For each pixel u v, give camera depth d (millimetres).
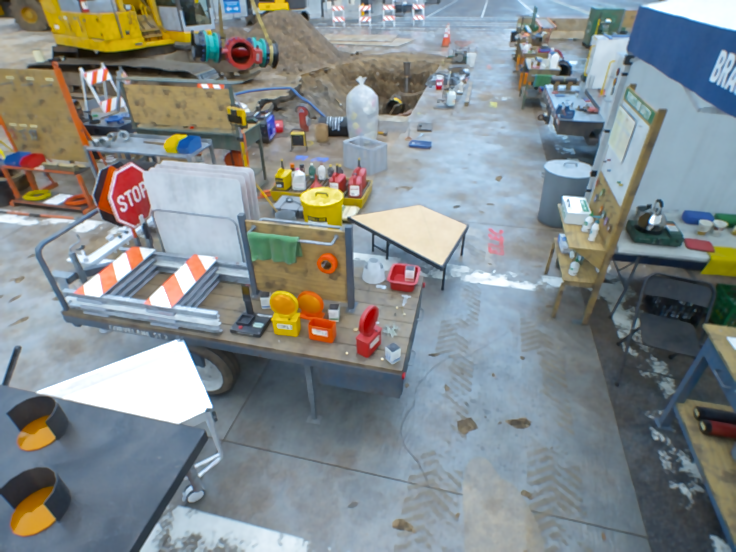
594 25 16047
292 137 7515
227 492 2640
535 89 10033
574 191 4957
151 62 10345
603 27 15638
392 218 4733
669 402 2903
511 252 4822
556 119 6507
